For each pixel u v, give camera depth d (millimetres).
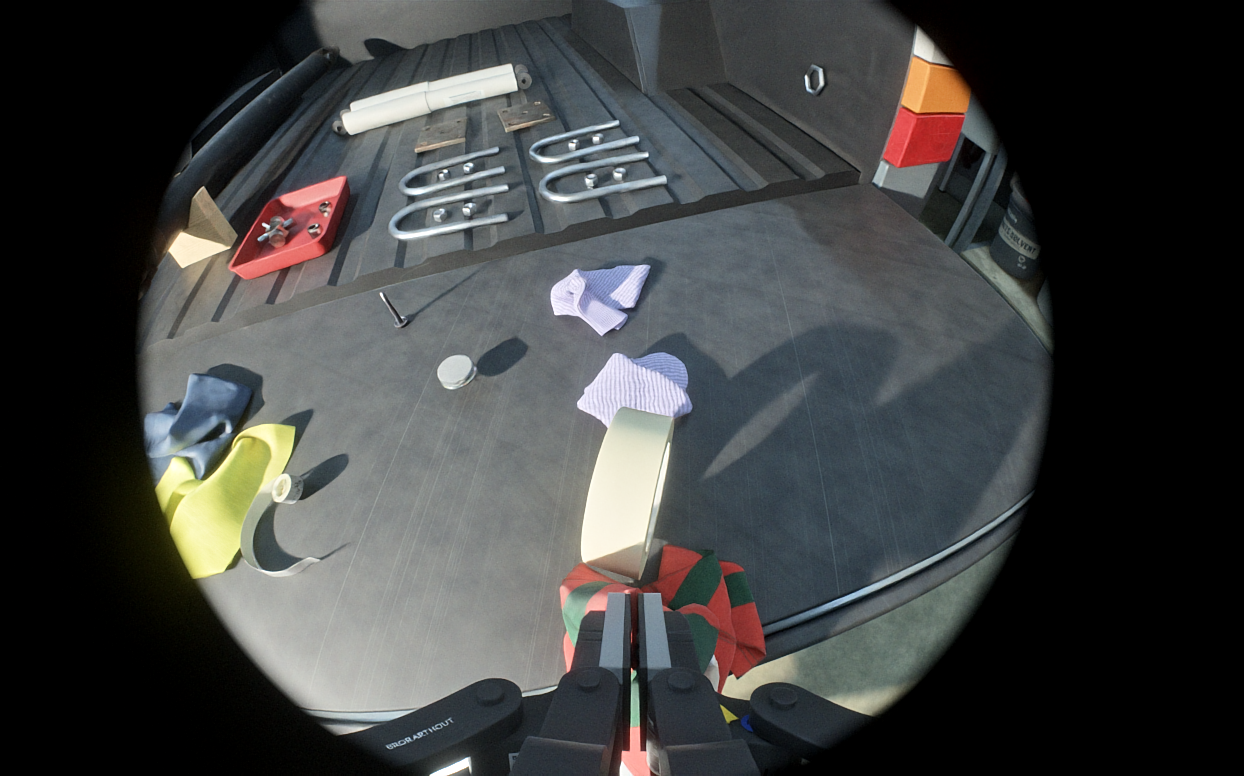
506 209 647
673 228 566
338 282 588
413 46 1802
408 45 1792
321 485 368
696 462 347
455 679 260
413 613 291
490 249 600
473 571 309
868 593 273
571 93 987
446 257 593
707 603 265
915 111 496
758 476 333
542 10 1817
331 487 366
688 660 85
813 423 357
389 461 379
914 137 526
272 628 284
